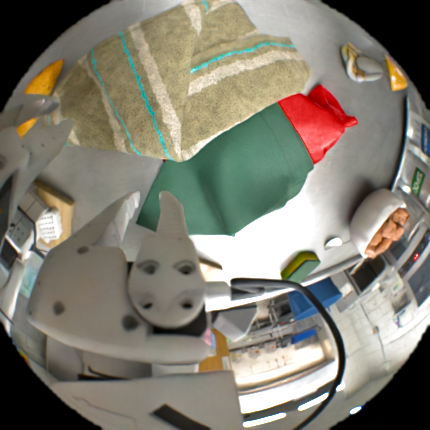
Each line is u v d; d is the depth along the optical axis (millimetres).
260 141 163
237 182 184
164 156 152
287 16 72
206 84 124
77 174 165
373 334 1358
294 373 2984
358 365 1282
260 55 104
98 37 64
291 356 3437
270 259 345
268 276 397
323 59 110
